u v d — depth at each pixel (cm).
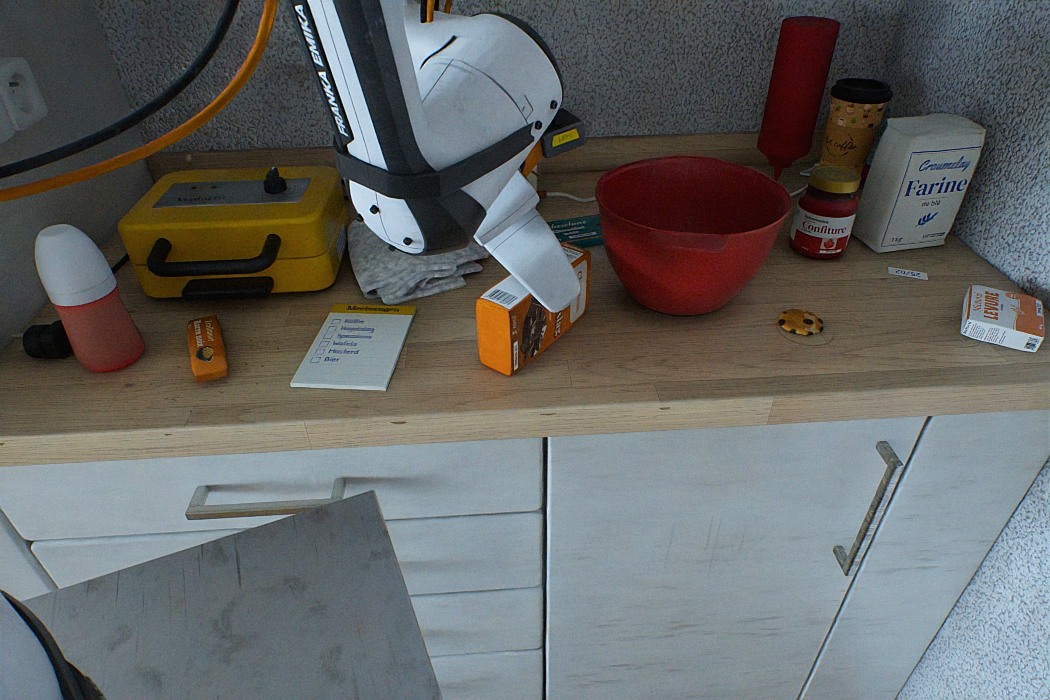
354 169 41.4
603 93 107.6
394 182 40.2
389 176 40.0
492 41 44.6
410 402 66.2
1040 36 77.5
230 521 76.2
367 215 44.7
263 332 76.3
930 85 97.1
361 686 44.5
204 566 52.2
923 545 87.5
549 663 99.2
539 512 79.7
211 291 77.2
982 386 67.2
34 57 82.4
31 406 66.5
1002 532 87.3
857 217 91.4
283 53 101.1
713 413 66.9
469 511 77.8
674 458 74.7
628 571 86.8
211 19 97.8
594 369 70.0
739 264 69.7
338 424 64.6
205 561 52.5
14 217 77.6
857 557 81.3
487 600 88.6
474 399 66.4
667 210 85.6
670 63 105.5
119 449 64.7
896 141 83.1
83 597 50.1
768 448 74.8
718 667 103.0
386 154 39.0
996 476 80.2
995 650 89.6
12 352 73.8
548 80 46.4
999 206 85.0
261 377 69.7
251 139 108.4
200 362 68.8
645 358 71.4
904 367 69.6
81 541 77.0
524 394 66.9
